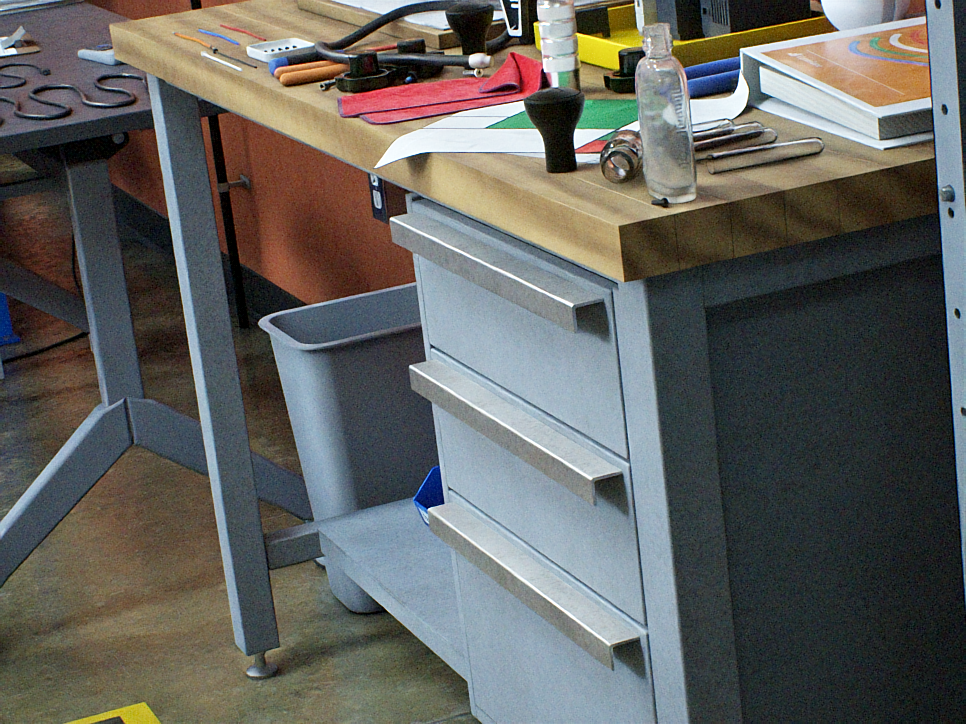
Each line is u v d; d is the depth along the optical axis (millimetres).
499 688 2406
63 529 4060
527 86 2382
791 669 2074
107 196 3491
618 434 1995
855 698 2106
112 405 3562
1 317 5253
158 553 3898
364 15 2876
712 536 1951
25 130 3362
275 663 3422
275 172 4870
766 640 2058
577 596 2144
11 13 4560
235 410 3267
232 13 3139
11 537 3545
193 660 3466
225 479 3283
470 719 3173
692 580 1953
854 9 2235
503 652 2372
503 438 2163
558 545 2174
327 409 3431
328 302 3602
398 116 2326
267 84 2594
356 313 3615
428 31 2696
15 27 4370
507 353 2189
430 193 2186
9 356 5138
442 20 2738
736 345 1984
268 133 4857
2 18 4507
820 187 1884
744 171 1947
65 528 4064
